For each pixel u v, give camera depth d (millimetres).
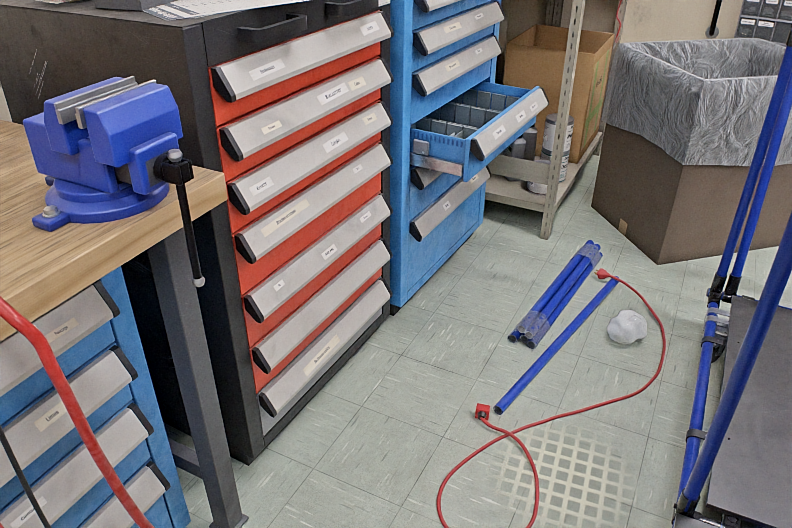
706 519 1197
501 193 2438
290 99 1195
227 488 1266
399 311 1997
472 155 1638
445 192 1993
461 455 1514
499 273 2185
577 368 1777
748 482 1255
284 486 1433
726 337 1754
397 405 1653
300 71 1153
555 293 2016
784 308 1760
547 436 1565
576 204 2631
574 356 1820
